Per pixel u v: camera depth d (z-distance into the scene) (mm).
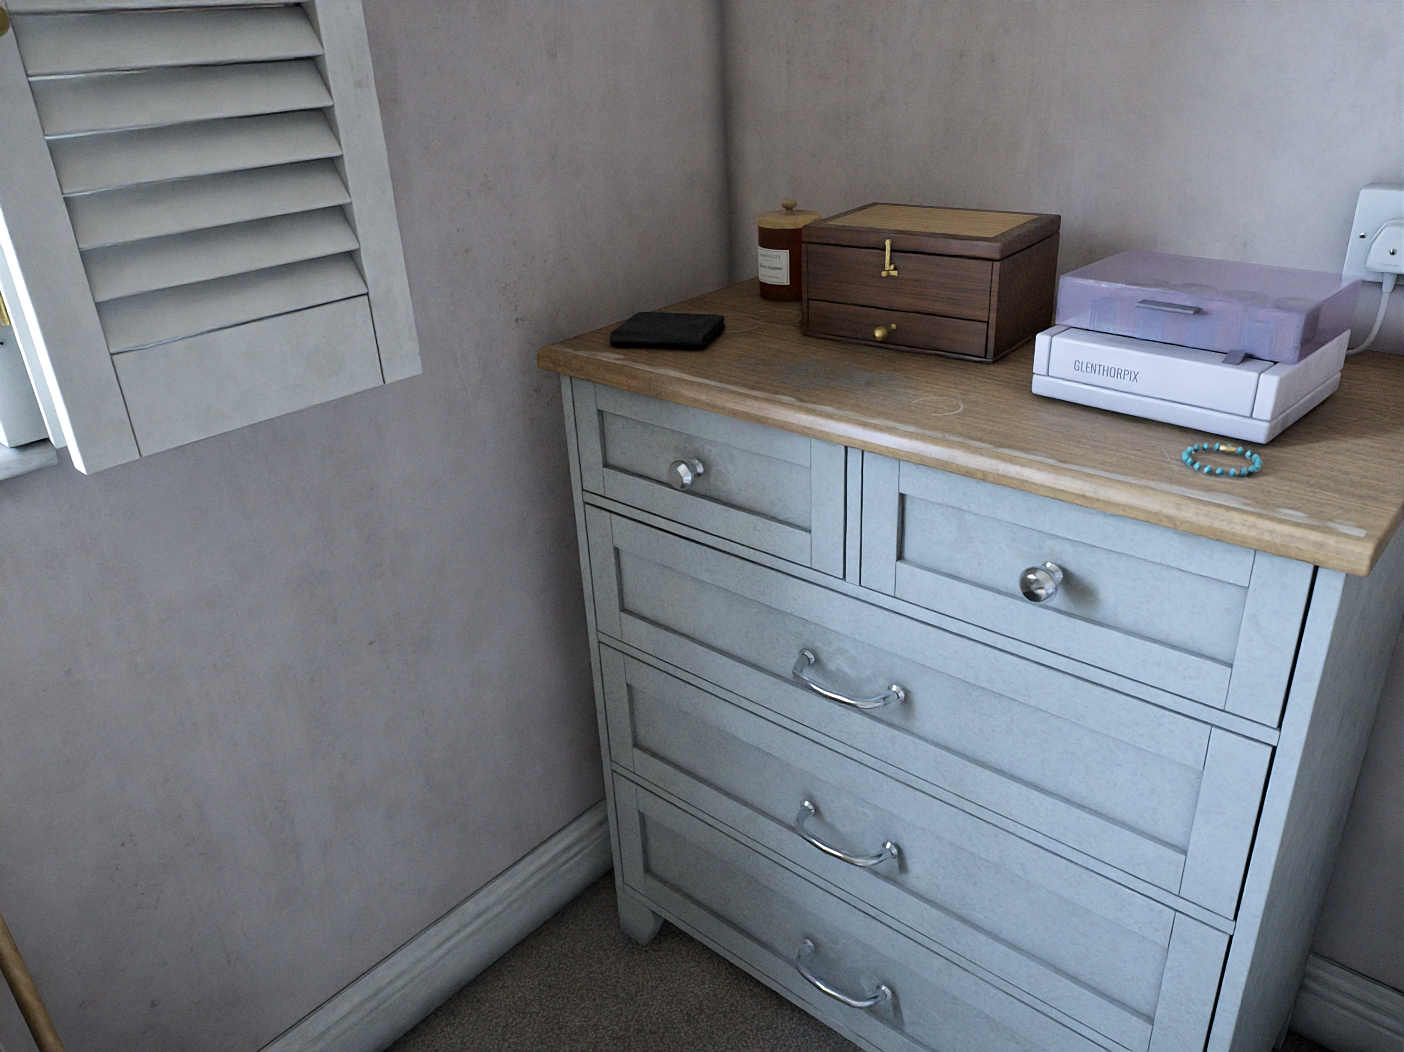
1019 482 868
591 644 1403
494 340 1313
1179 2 1091
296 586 1193
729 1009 1494
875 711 1110
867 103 1364
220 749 1174
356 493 1221
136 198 811
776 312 1317
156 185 822
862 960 1275
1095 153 1199
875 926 1223
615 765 1473
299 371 929
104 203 796
